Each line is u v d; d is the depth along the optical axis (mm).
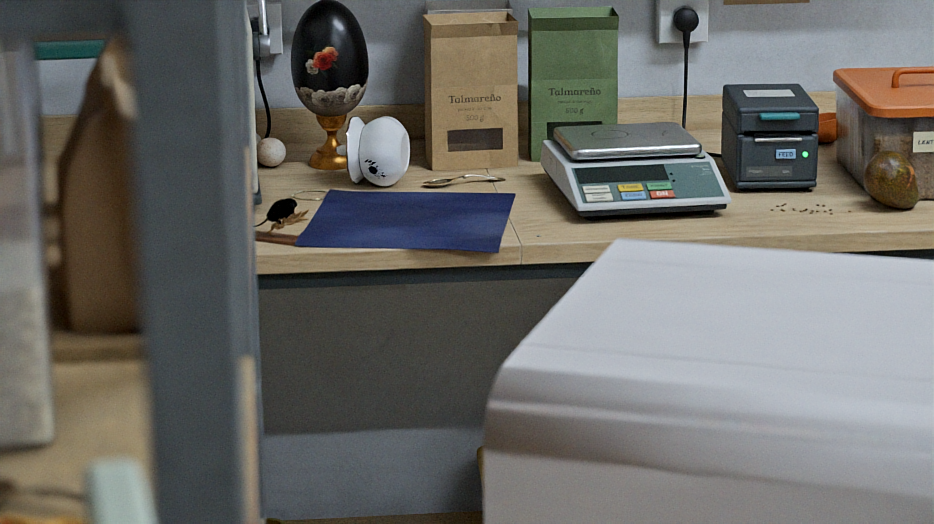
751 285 2109
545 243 3017
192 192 764
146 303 774
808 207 3190
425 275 3037
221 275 774
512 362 1893
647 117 3683
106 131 1456
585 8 3502
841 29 3684
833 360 1889
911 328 1974
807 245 3055
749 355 1905
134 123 756
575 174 3160
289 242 3018
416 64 3627
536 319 3776
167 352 780
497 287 3752
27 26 748
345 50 3376
